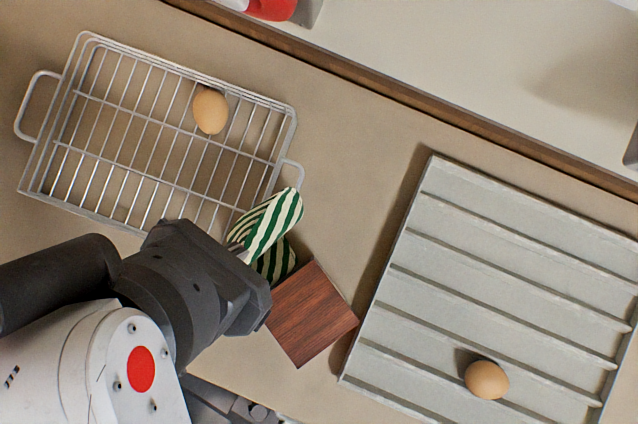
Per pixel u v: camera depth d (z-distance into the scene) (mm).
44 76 704
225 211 697
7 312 267
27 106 702
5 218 696
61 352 270
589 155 613
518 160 700
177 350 347
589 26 366
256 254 646
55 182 695
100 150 700
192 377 1286
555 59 430
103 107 703
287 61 706
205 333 386
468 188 687
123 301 340
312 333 605
